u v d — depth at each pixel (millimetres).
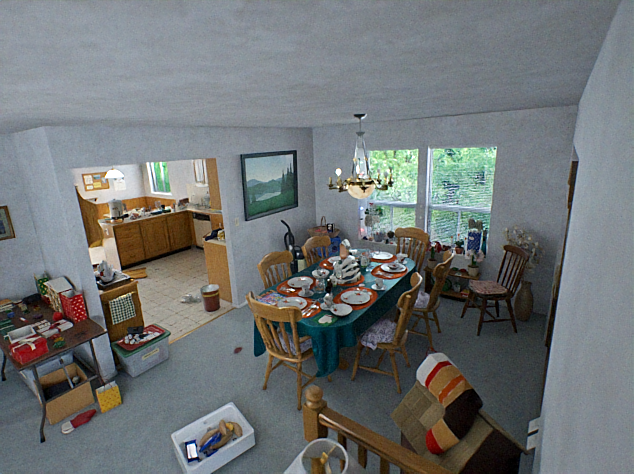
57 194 2886
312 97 1823
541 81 1674
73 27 641
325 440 1308
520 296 3926
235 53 879
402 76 1337
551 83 1765
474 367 3237
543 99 2663
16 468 2435
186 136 3728
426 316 3504
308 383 2911
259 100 1832
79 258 3015
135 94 1431
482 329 3857
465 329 3874
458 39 858
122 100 1578
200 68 1025
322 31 740
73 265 3065
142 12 588
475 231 4527
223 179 4224
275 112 2575
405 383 3074
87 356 3475
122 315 3471
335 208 5630
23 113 1859
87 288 3096
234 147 4285
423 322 4066
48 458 2502
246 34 734
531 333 3732
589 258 578
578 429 435
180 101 1712
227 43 791
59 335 2791
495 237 4233
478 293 3731
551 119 3630
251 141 4505
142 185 9393
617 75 546
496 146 4200
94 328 2873
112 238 6217
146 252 6646
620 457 232
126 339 3394
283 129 4985
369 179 3384
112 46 768
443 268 3208
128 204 9127
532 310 3929
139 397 3073
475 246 4482
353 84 1467
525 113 3757
